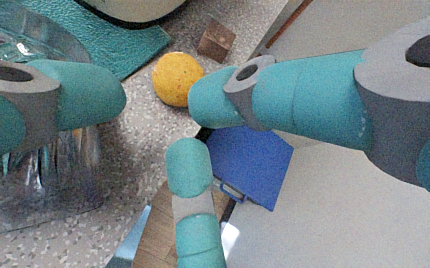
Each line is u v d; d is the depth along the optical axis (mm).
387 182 441
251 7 258
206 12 218
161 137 154
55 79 51
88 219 119
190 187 80
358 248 408
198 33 203
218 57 195
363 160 530
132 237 609
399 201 398
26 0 135
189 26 200
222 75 61
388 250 364
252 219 799
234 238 824
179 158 82
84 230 117
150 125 153
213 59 200
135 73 160
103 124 138
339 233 462
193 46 195
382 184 448
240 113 60
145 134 149
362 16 350
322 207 547
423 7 302
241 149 611
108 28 154
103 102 64
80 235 115
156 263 860
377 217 414
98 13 147
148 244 867
